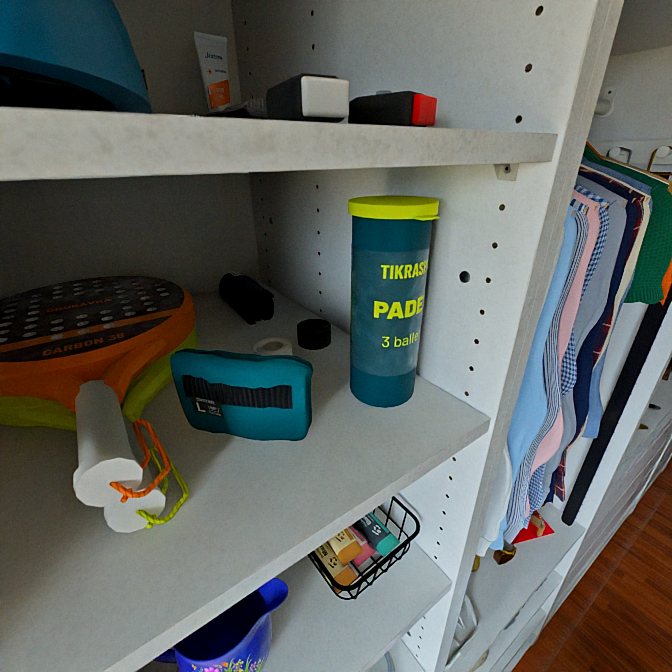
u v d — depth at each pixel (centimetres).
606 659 139.3
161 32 53.6
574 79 24.0
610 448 99.4
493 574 99.5
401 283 32.3
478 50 28.5
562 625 149.4
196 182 63.7
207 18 56.2
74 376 32.5
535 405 54.1
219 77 52.1
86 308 44.4
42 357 33.6
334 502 28.1
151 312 43.1
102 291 50.0
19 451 33.3
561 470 76.9
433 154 19.3
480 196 31.6
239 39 58.1
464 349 37.6
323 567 45.0
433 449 33.1
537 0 24.5
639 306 85.6
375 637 44.2
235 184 67.6
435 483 47.3
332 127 15.4
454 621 56.7
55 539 25.6
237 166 13.8
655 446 143.9
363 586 49.4
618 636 145.9
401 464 31.5
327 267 54.8
